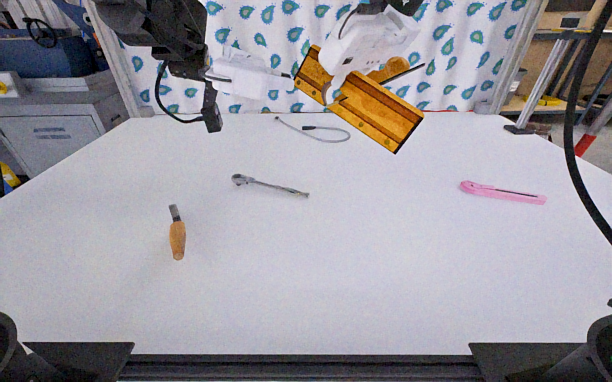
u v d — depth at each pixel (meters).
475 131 0.840
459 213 0.505
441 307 0.346
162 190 0.583
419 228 0.471
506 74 0.889
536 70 3.149
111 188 0.592
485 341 0.310
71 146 1.562
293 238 0.455
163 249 0.437
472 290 0.367
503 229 0.467
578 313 0.337
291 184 0.596
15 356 0.198
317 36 0.872
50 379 0.230
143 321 0.335
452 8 0.829
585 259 0.409
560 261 0.406
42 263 0.416
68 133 1.514
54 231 0.477
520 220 0.486
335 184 0.594
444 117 0.952
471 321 0.330
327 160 0.690
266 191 0.574
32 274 0.398
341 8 0.823
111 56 0.872
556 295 0.359
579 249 0.426
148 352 0.305
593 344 0.179
